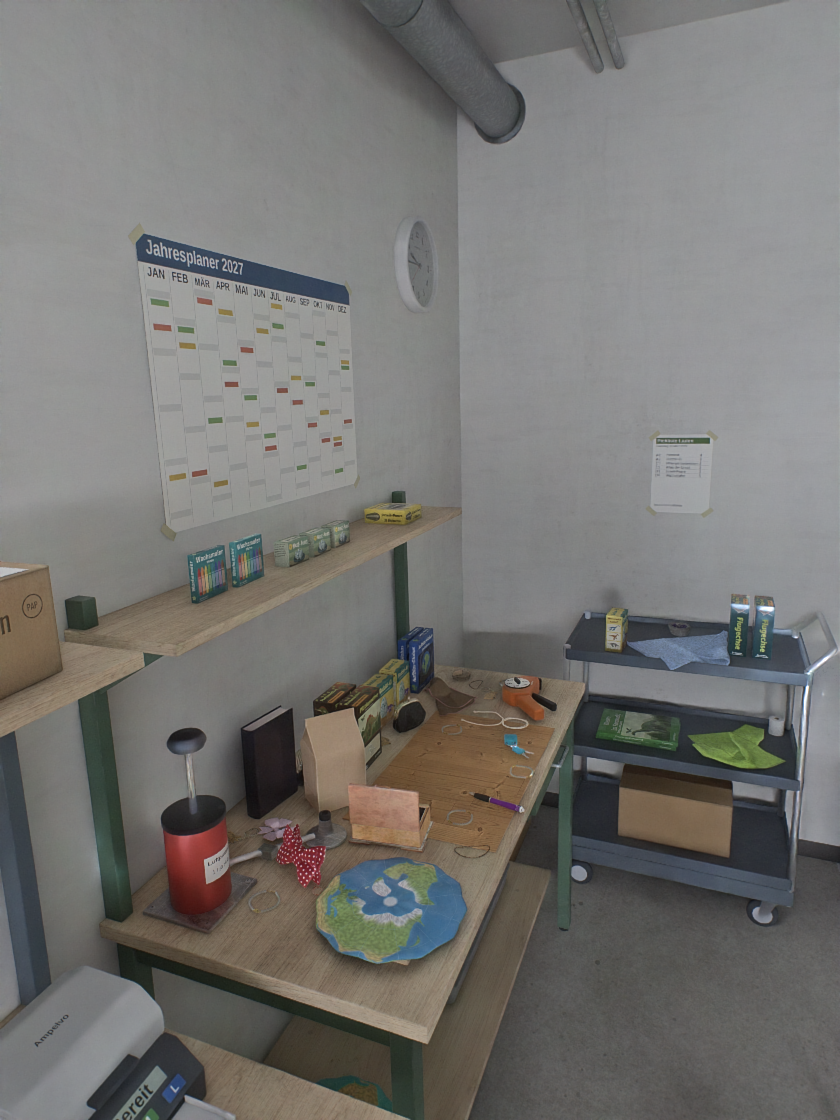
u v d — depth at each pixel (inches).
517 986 91.32
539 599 122.37
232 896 55.07
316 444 77.87
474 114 99.93
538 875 99.45
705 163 100.39
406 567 98.36
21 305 44.82
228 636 65.77
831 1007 87.65
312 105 73.74
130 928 52.62
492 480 121.06
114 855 52.06
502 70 107.48
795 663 96.04
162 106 54.79
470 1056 73.18
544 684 93.17
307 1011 48.03
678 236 103.40
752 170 98.56
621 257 106.69
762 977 92.04
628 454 112.08
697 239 102.61
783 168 97.25
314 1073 71.88
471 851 60.04
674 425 108.76
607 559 116.68
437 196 105.83
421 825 60.51
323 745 65.13
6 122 43.39
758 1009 87.47
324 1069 72.26
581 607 119.95
